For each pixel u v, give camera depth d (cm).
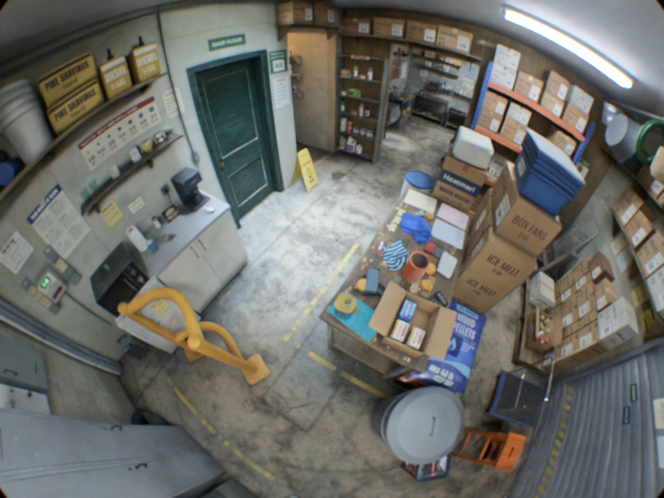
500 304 213.3
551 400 116.3
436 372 118.4
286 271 243.4
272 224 287.4
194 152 171.9
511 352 175.2
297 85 330.1
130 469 38.6
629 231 69.2
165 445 85.3
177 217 169.4
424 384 135.1
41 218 55.7
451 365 118.1
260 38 150.7
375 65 256.2
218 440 128.7
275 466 120.0
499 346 181.9
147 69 72.6
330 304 127.2
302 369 179.3
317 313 214.0
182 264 158.2
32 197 44.0
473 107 224.4
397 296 115.2
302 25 165.1
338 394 165.6
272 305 218.0
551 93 114.8
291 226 285.1
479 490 84.0
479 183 155.4
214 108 174.8
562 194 71.6
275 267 246.4
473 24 131.7
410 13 164.0
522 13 45.9
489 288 132.7
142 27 56.4
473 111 228.7
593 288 110.8
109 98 62.3
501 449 77.9
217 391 159.1
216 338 192.0
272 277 238.3
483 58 162.9
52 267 72.2
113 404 99.6
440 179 176.9
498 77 147.5
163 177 155.9
